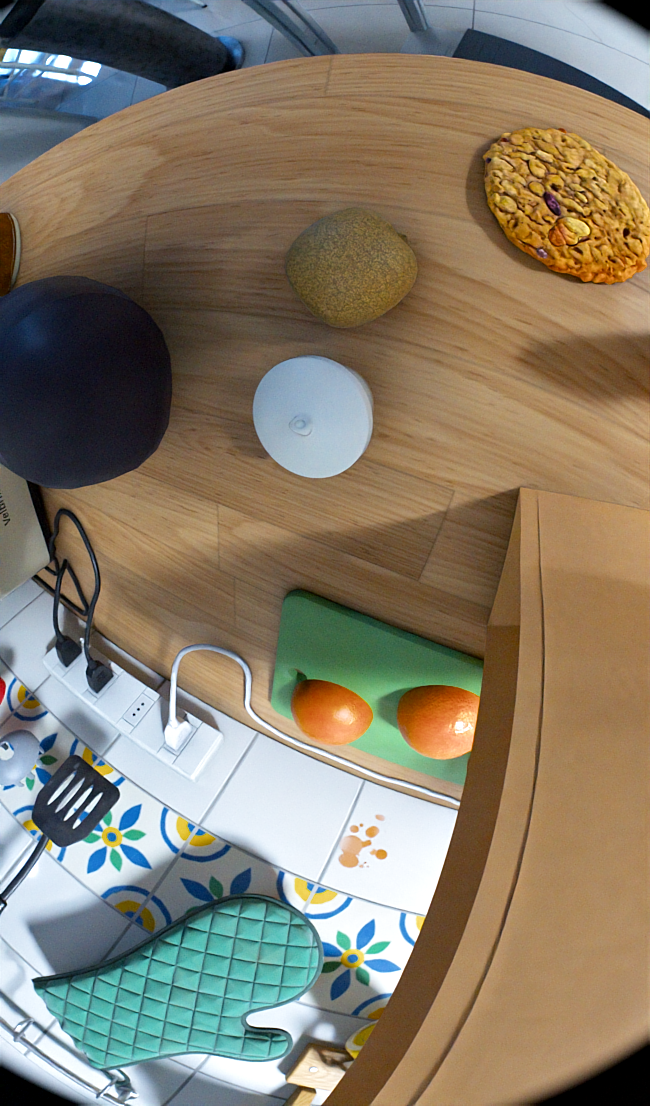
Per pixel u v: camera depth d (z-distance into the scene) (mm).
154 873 268
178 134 113
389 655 245
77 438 106
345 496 203
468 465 165
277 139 106
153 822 317
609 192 63
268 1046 94
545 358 123
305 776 397
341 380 127
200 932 191
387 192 110
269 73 80
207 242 151
